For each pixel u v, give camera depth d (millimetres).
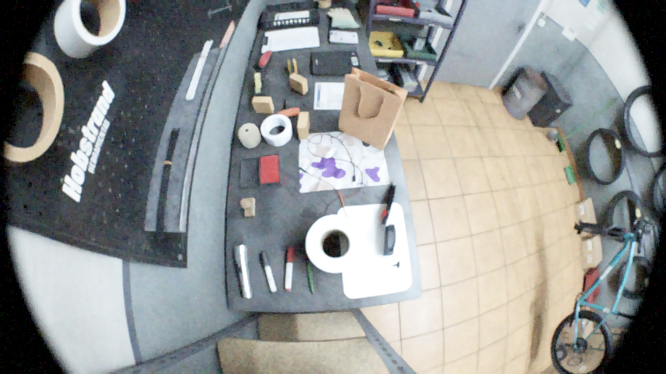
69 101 121
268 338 813
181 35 389
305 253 678
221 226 695
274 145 817
